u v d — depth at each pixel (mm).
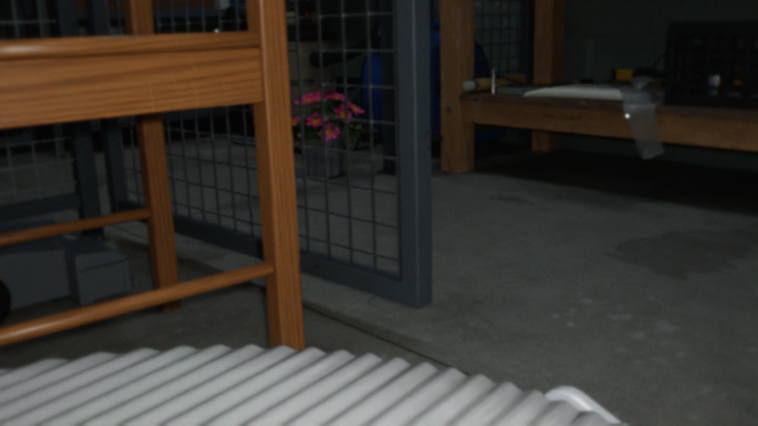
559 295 1217
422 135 966
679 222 1636
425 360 993
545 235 1565
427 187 991
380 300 1218
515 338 1055
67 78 671
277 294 865
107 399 206
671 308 1146
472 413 192
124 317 1172
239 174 2330
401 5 927
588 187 2010
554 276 1309
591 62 2492
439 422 191
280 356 231
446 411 195
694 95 1709
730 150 2202
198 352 232
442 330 1090
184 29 3498
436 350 1023
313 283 1308
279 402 204
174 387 213
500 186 2052
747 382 903
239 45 769
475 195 1952
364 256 1455
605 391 894
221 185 2170
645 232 1566
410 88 945
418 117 954
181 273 1382
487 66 2612
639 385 906
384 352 1022
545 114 1989
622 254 1422
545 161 2408
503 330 1084
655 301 1177
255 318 1155
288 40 2868
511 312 1151
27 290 1182
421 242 999
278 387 210
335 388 211
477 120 2169
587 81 2261
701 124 1678
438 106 2466
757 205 1766
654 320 1102
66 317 715
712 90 1791
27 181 2319
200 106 762
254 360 226
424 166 979
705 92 1690
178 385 214
